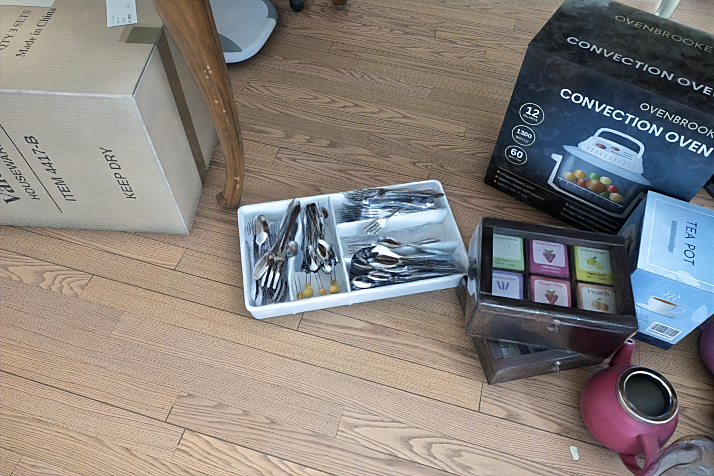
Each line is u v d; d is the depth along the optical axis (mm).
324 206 1169
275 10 1574
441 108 1398
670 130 896
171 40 981
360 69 1486
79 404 926
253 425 911
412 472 873
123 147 927
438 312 1046
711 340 949
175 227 1119
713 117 840
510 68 1503
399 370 974
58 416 913
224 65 900
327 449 891
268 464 875
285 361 980
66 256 1104
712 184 1206
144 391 942
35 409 919
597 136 985
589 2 1022
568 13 998
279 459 880
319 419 919
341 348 997
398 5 1679
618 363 909
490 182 1231
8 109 867
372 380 962
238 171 1100
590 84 923
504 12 1668
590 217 1128
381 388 954
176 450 885
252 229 1092
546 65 947
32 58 882
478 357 993
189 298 1052
